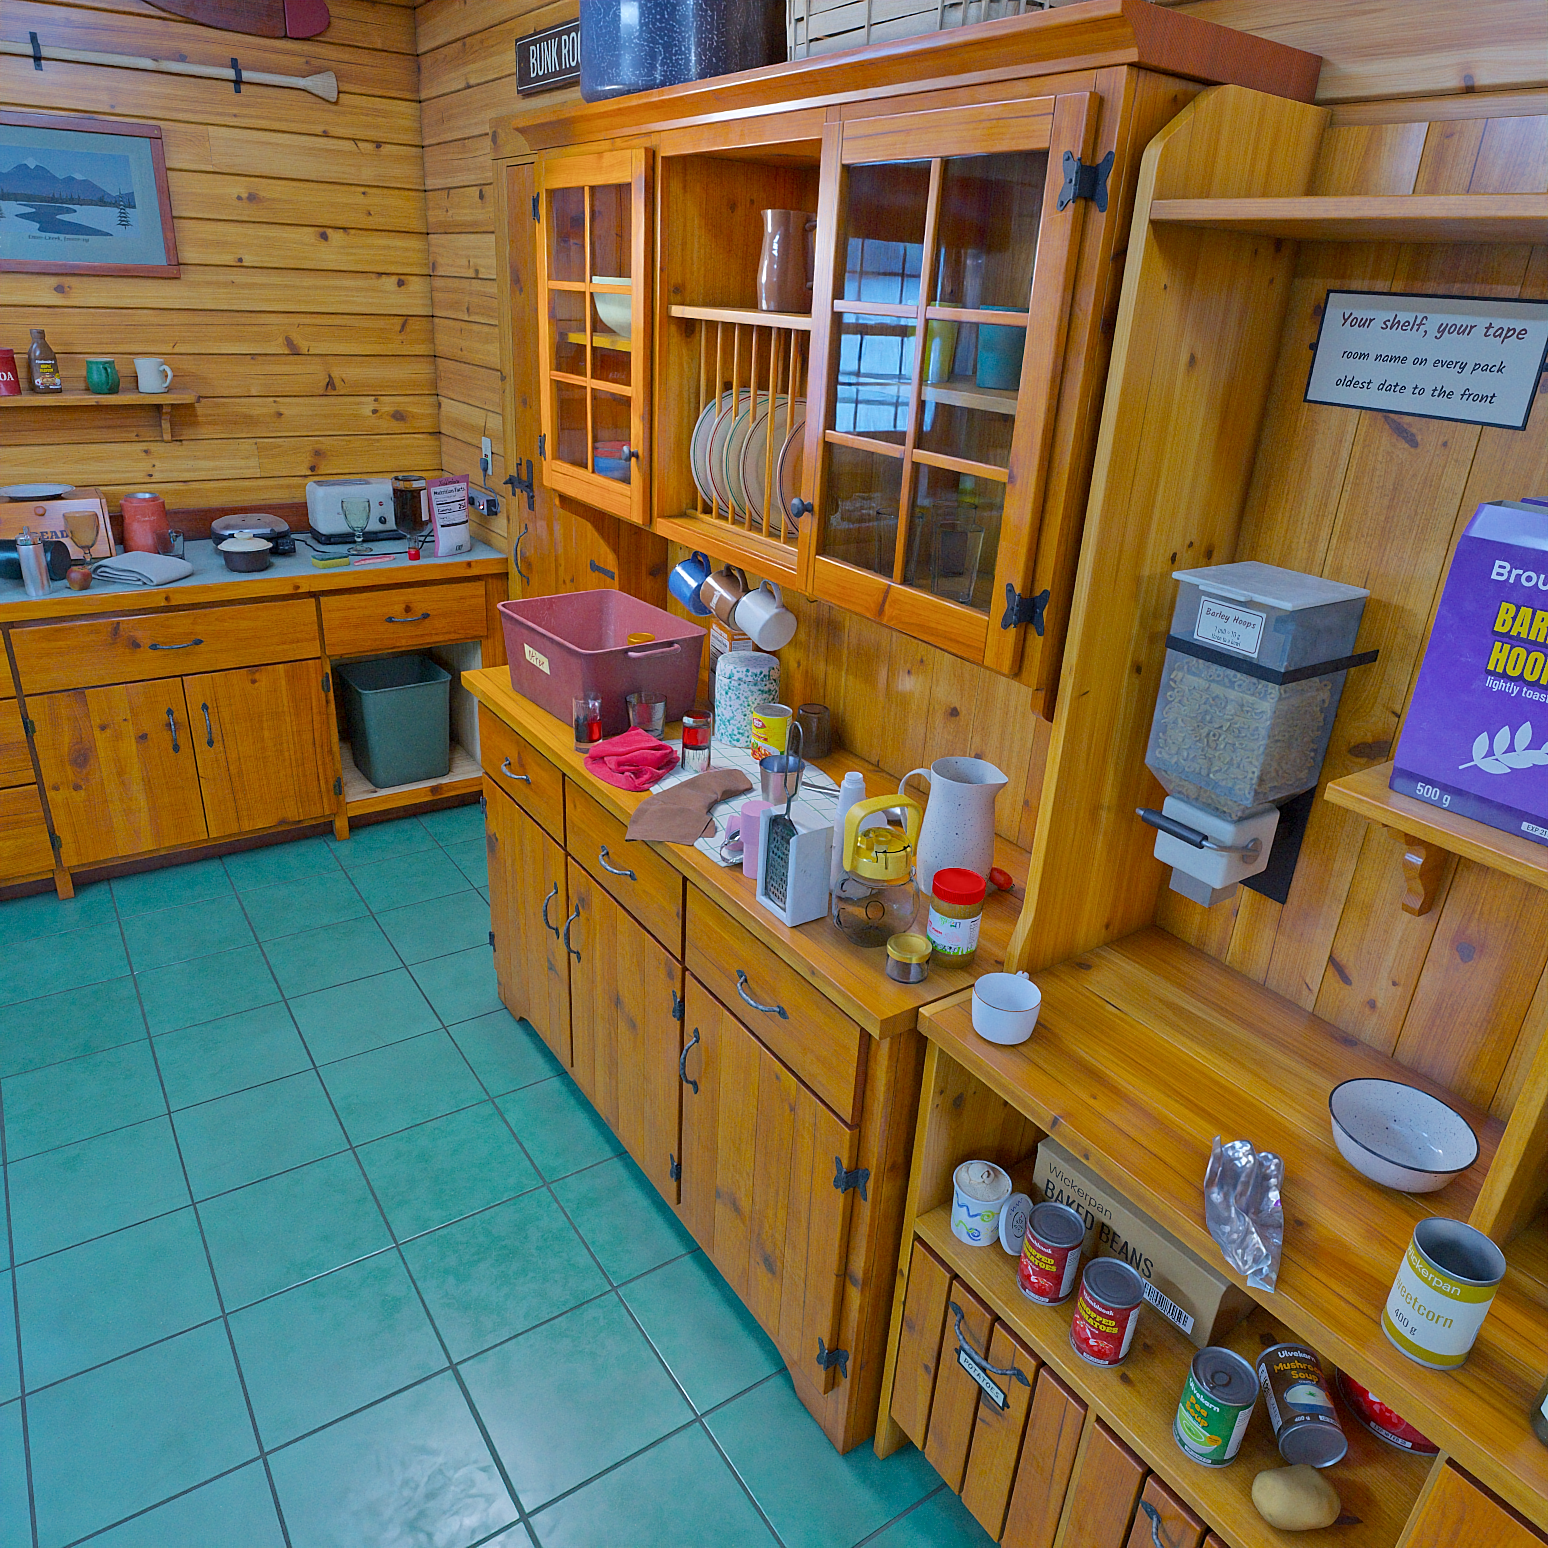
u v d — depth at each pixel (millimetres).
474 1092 2581
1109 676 1401
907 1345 1679
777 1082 1714
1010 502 1340
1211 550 1430
